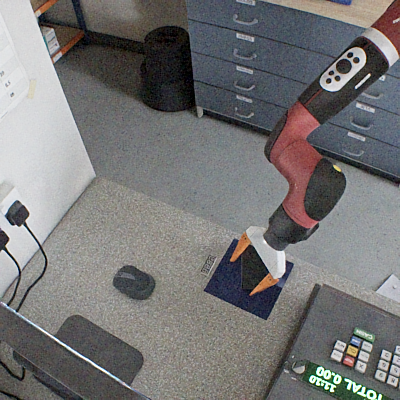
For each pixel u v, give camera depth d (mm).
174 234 1118
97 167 2478
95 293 1052
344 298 852
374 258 2054
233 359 946
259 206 2255
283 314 988
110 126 2637
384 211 2181
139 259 1090
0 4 716
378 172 2278
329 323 808
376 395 705
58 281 1077
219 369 938
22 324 583
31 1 2557
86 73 2930
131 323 1007
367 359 751
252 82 2161
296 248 2116
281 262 934
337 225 2162
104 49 3058
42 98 925
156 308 1021
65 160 1090
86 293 1054
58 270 1092
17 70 825
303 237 930
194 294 1031
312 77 1950
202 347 965
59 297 1054
